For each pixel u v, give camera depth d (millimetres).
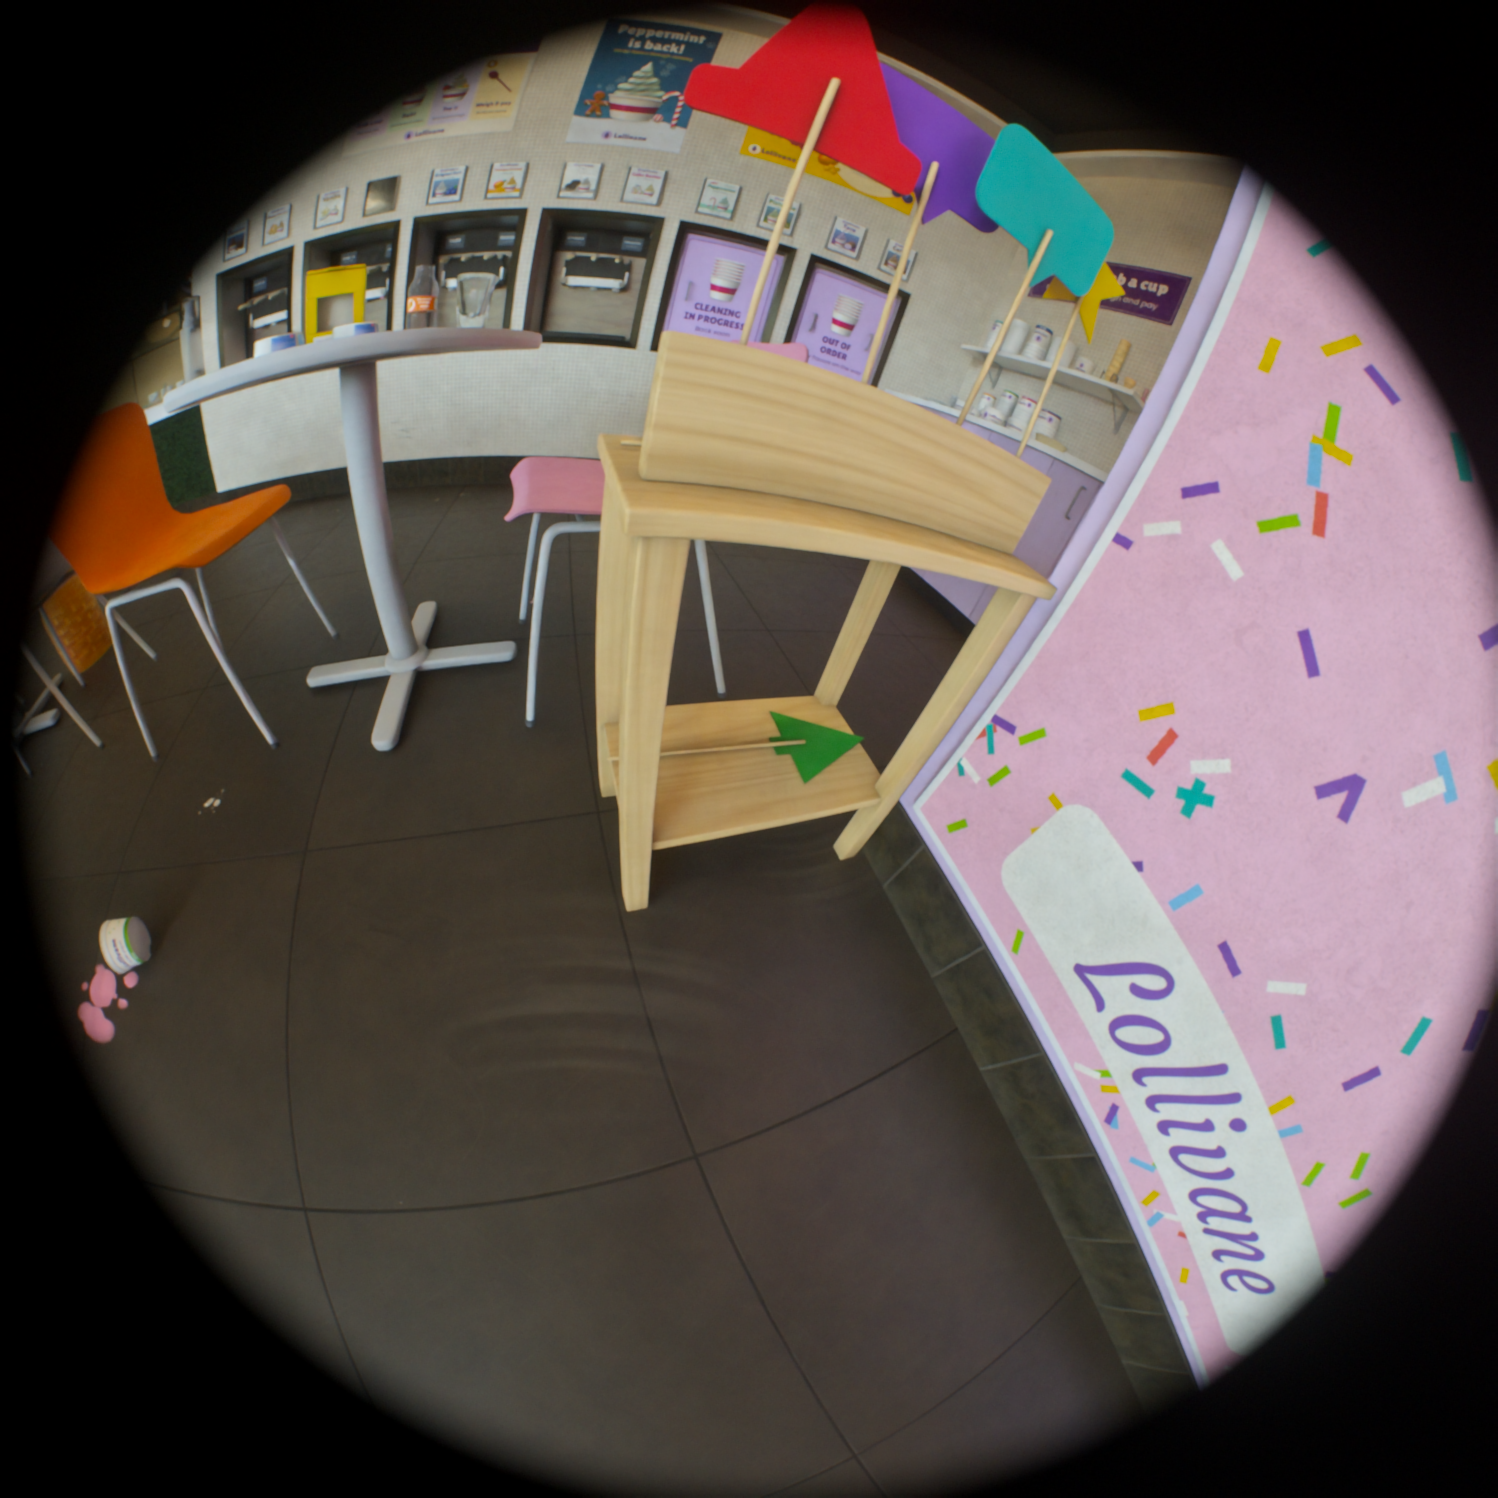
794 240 1233
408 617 776
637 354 1584
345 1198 233
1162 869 354
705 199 1003
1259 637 242
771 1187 439
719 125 679
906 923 780
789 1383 219
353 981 439
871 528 323
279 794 557
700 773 656
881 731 1177
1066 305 1194
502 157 562
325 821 573
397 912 537
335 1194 229
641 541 255
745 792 655
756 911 739
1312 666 199
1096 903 429
